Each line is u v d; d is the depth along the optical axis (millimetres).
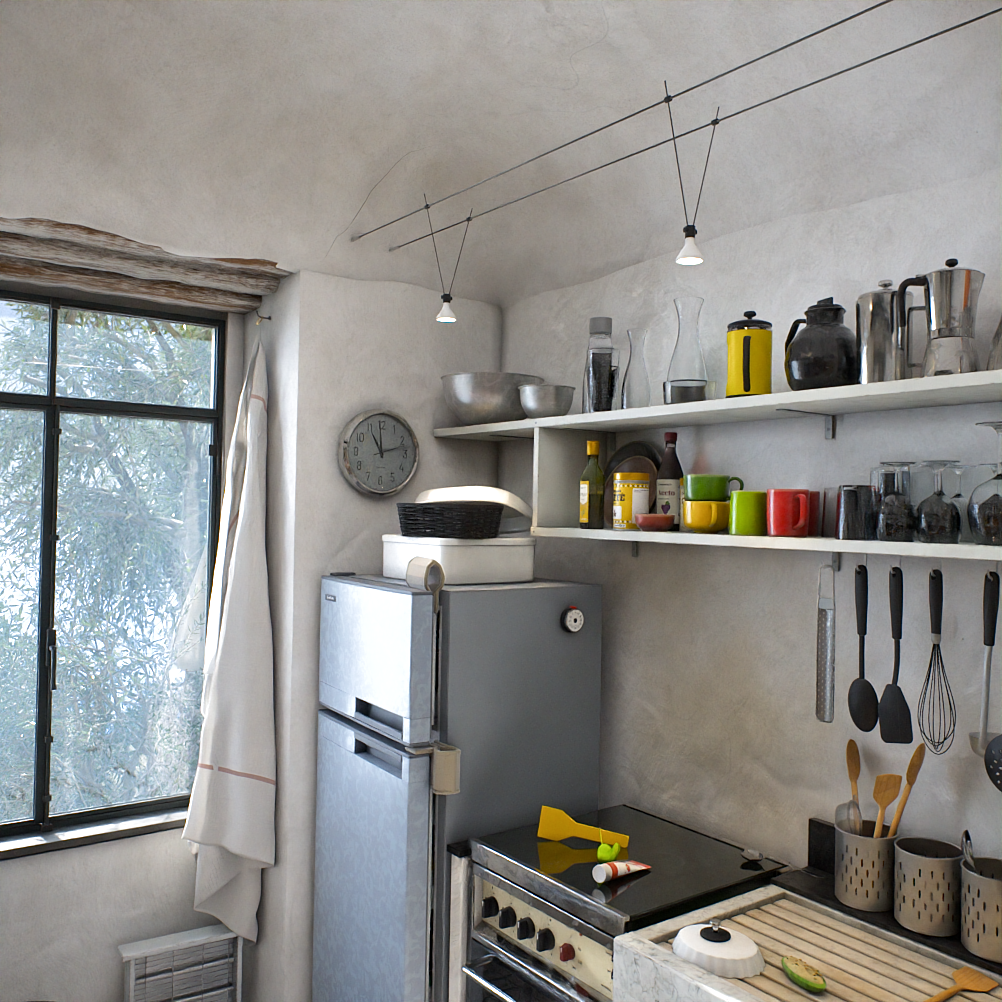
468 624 2215
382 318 2756
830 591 2021
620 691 2526
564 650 2388
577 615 2381
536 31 2093
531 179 2585
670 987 1579
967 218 1804
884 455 1929
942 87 1777
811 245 2081
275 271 2625
